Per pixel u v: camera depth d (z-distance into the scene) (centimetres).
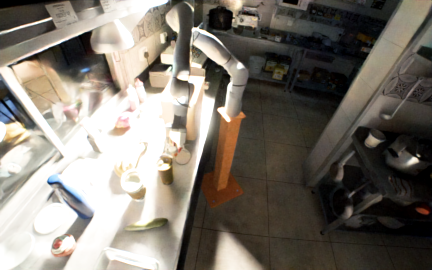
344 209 122.7
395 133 127.7
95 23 45.0
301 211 172.5
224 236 149.9
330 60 283.9
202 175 172.3
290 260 139.8
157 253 61.4
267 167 208.1
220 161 148.9
